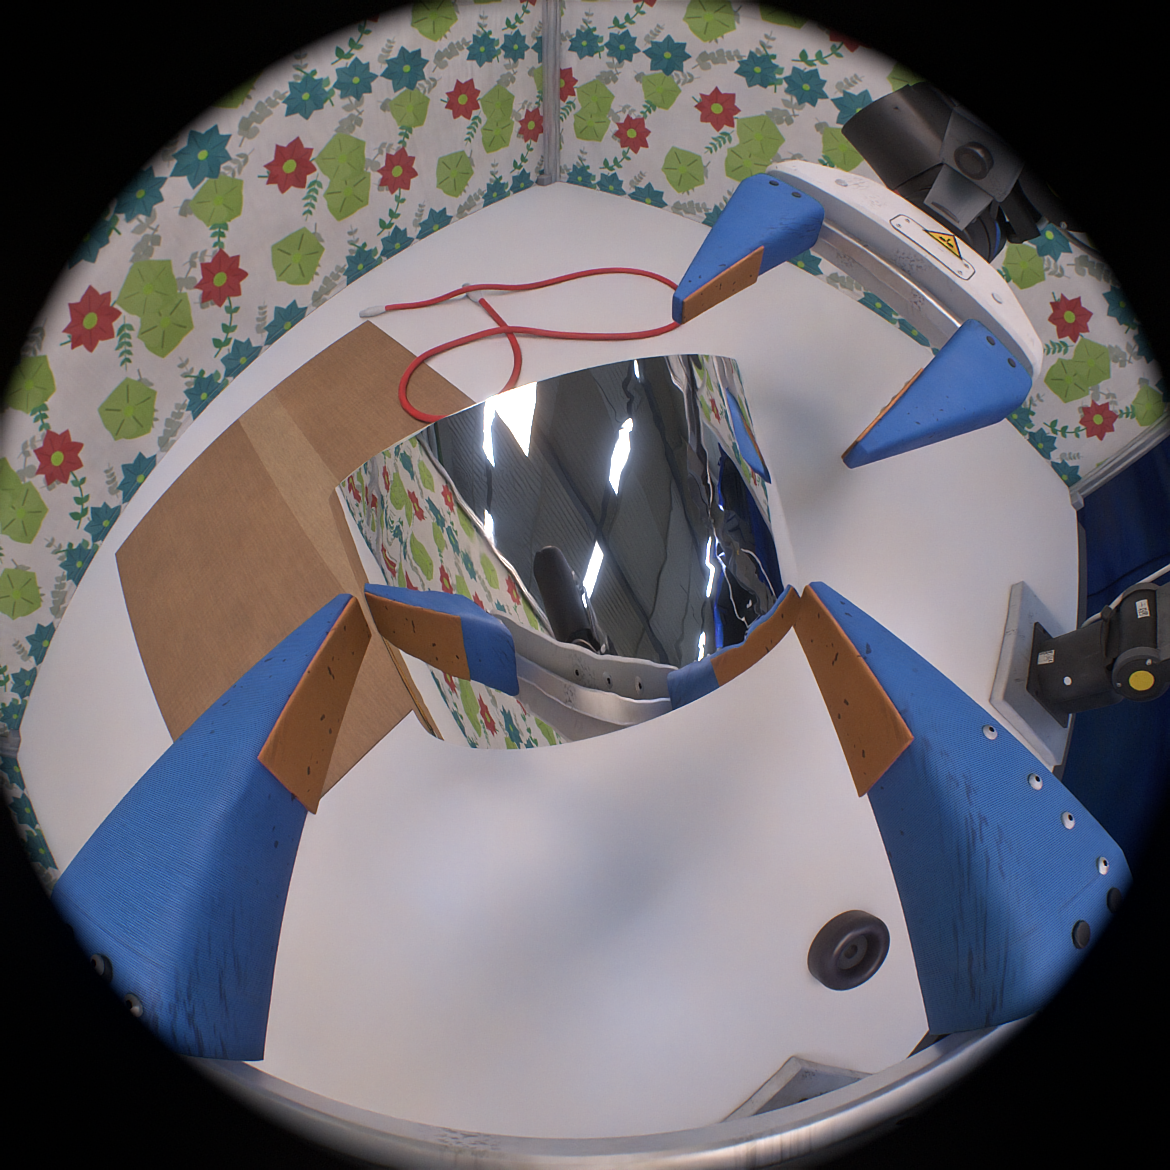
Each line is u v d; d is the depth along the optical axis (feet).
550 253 1.463
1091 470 1.094
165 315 0.811
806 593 0.307
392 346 1.245
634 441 0.215
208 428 1.159
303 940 0.701
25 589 0.693
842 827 0.840
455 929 0.752
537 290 1.365
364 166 1.015
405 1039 0.633
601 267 1.431
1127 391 0.708
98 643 0.888
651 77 1.001
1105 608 0.658
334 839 0.799
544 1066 0.631
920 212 0.357
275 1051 0.548
